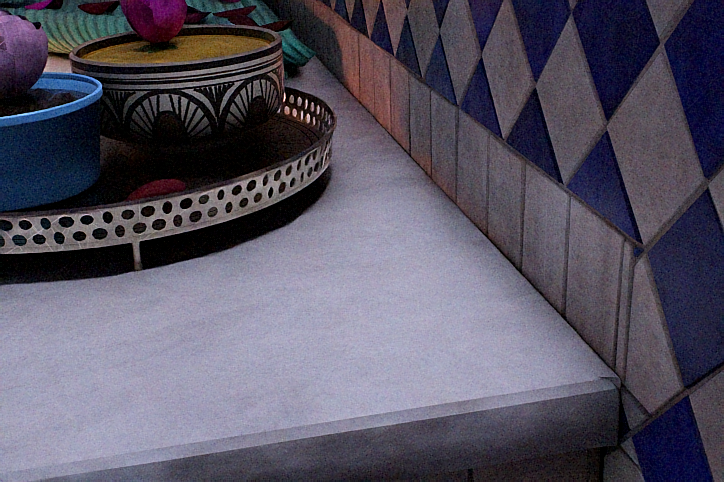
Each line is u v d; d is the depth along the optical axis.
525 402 0.381
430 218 0.555
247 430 0.365
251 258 0.514
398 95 0.683
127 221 0.489
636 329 0.370
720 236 0.310
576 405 0.385
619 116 0.366
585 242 0.408
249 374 0.402
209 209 0.525
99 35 0.987
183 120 0.593
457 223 0.546
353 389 0.387
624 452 0.396
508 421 0.381
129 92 0.588
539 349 0.410
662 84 0.334
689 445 0.341
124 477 0.355
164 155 0.621
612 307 0.388
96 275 0.503
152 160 0.612
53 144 0.529
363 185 0.613
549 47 0.422
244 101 0.605
